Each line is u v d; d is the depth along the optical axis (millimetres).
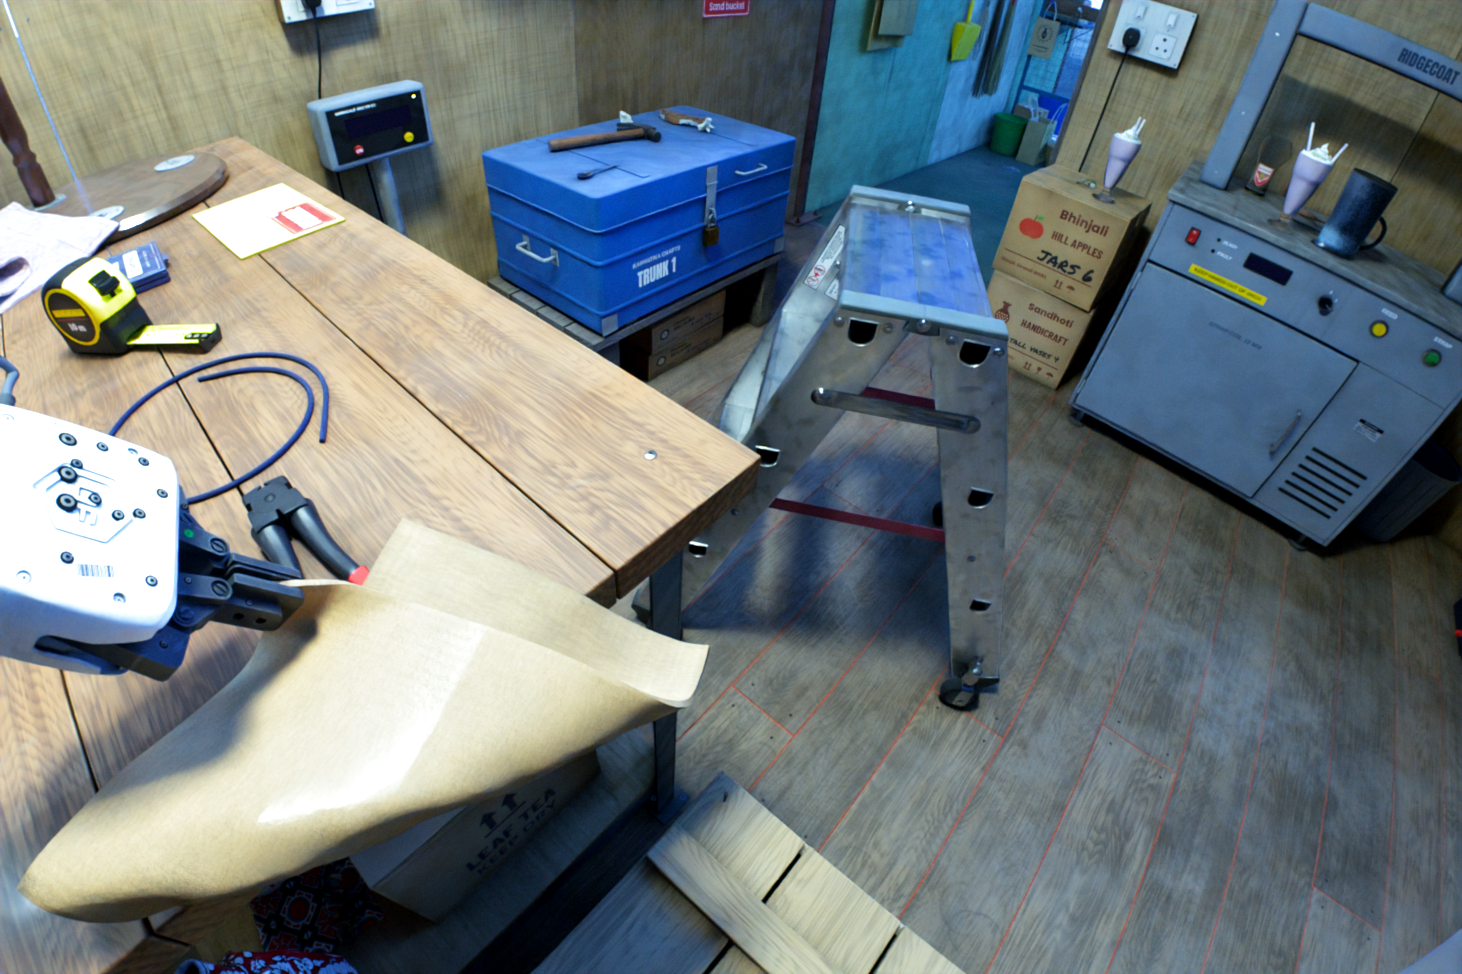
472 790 276
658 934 604
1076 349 1884
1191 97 1579
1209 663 1268
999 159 3918
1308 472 1409
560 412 489
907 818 1027
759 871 656
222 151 959
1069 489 1645
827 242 1044
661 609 572
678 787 1045
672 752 866
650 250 1492
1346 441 1308
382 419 471
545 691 303
